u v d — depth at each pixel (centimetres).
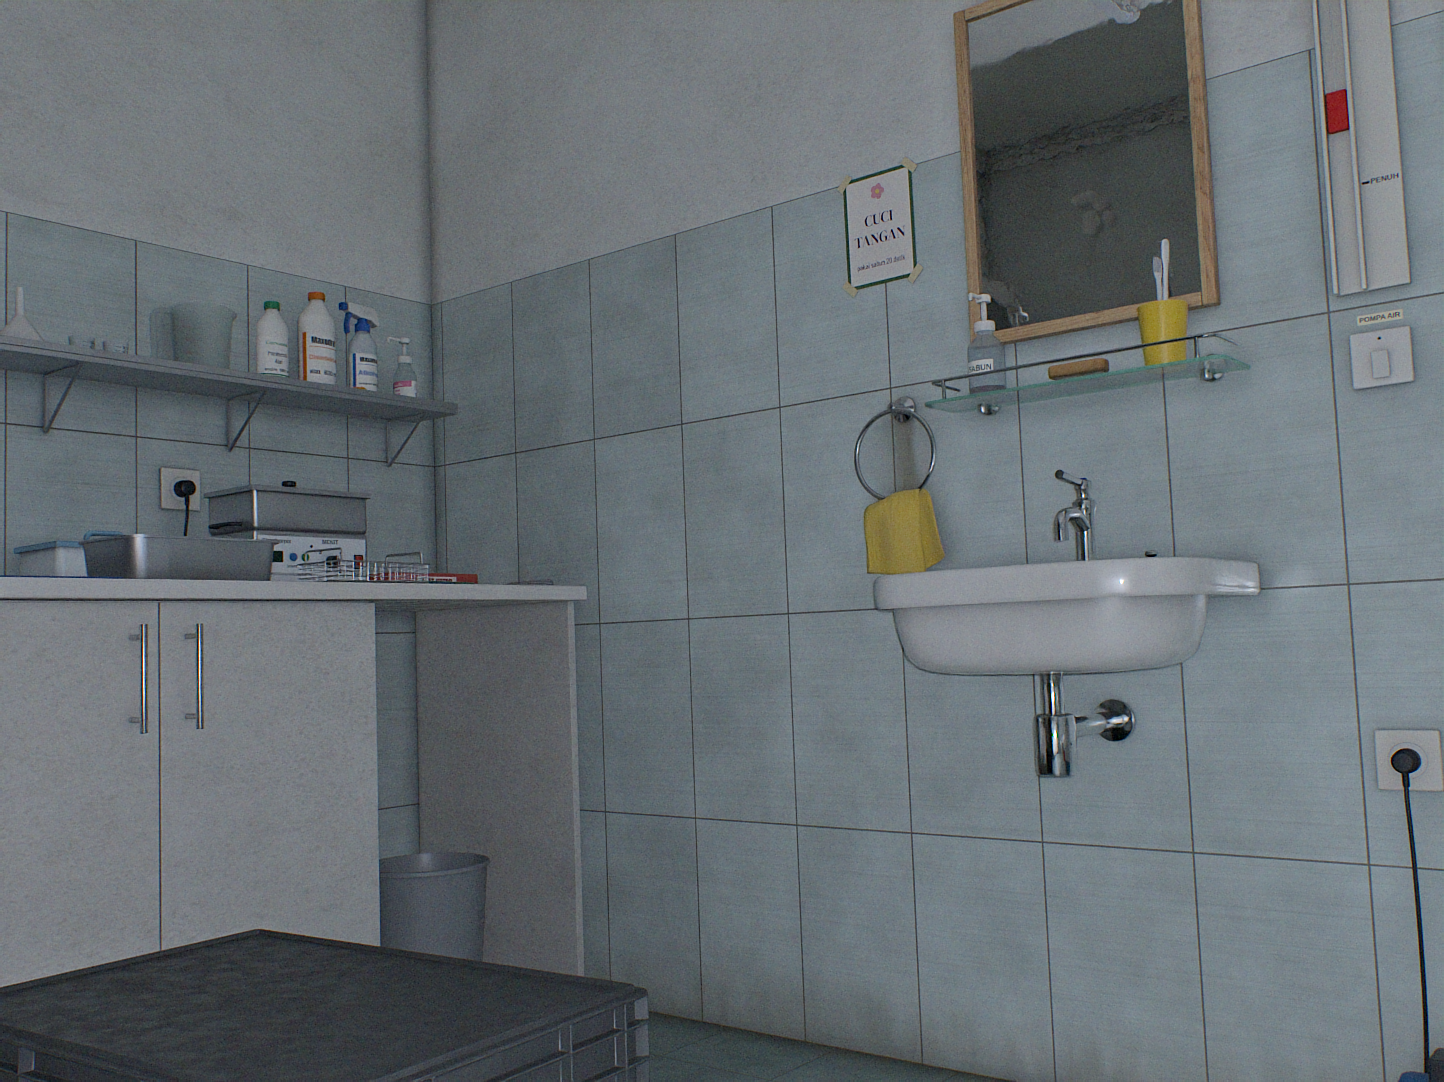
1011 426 228.0
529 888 288.1
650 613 278.3
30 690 196.8
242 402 285.0
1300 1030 195.2
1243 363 199.7
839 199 252.2
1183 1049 205.8
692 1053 245.3
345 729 238.5
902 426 241.5
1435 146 188.4
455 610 306.8
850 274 249.8
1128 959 211.7
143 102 272.7
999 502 228.9
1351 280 193.6
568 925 280.3
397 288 319.5
